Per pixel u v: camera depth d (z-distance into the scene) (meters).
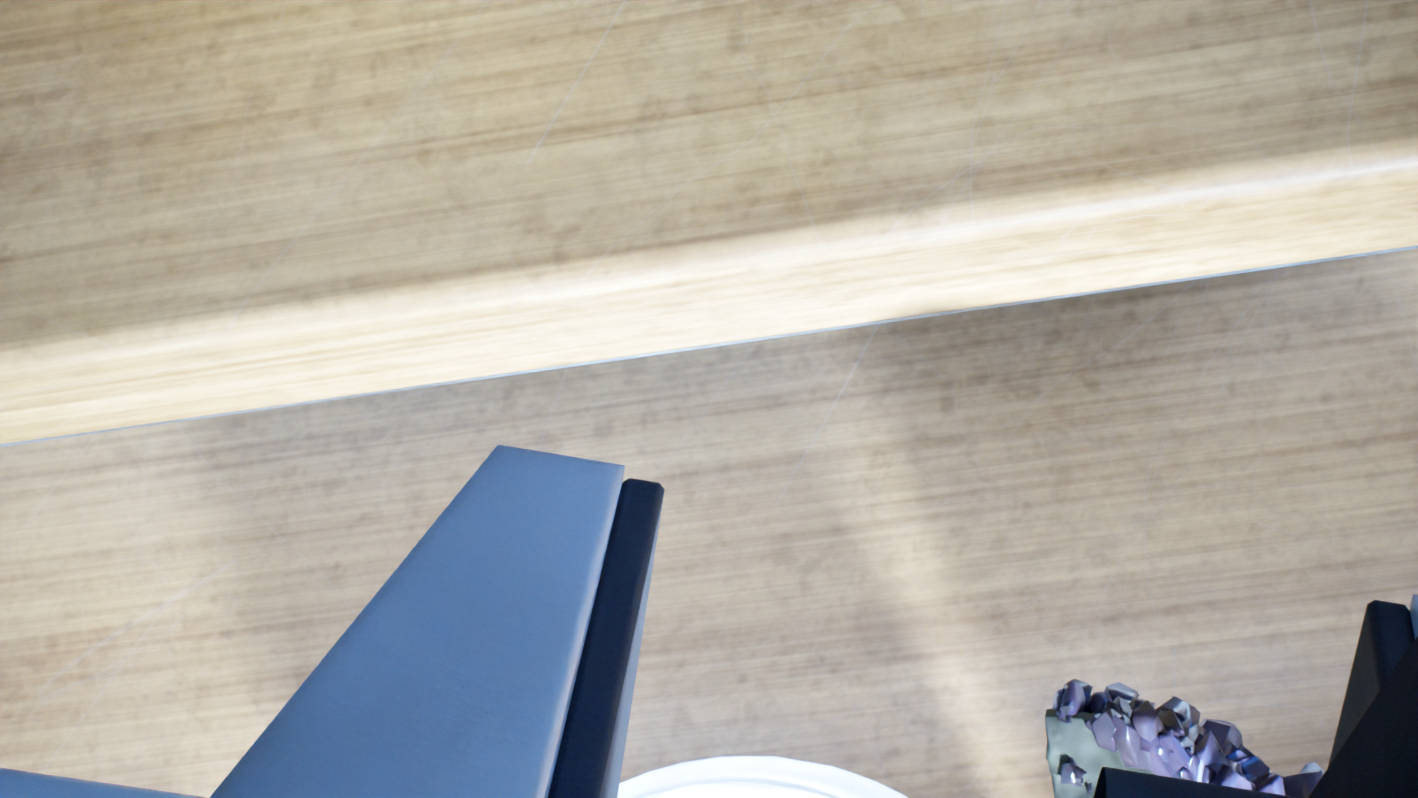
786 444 0.745
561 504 0.178
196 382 0.627
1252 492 0.716
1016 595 0.721
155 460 0.782
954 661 0.719
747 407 0.751
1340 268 0.728
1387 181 0.572
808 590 0.733
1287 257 0.595
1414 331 0.719
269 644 0.760
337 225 0.613
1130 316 0.736
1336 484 0.712
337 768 0.152
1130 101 0.584
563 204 0.604
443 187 0.611
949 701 0.717
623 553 0.176
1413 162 0.569
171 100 0.631
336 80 0.624
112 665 0.767
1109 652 0.712
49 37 0.642
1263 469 0.717
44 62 0.641
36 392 0.629
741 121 0.601
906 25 0.599
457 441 0.765
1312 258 0.595
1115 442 0.727
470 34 0.620
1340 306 0.725
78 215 0.628
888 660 0.723
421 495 0.763
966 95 0.592
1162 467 0.722
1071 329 0.738
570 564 0.172
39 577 0.779
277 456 0.775
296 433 0.776
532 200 0.605
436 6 0.624
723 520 0.743
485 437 0.764
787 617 0.732
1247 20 0.583
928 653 0.721
